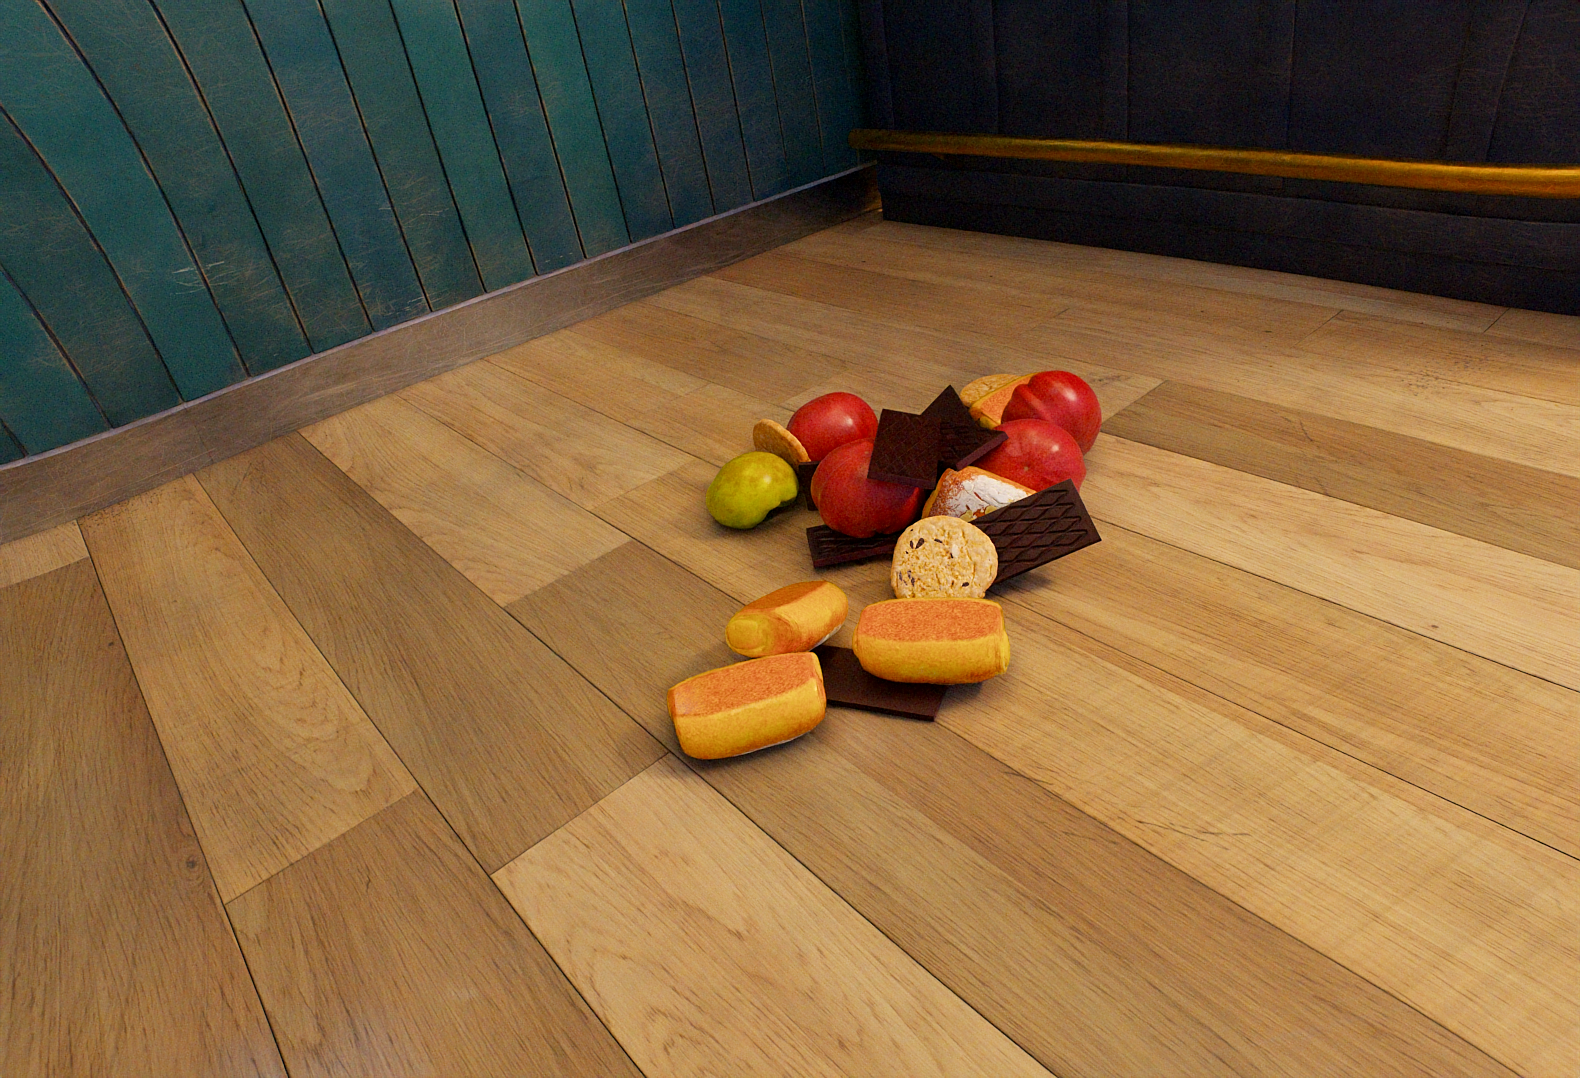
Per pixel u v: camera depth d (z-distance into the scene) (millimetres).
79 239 1222
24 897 734
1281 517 927
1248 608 821
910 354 1415
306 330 1440
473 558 1081
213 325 1352
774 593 842
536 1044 570
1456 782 635
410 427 1443
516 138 1561
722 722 729
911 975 577
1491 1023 503
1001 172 1792
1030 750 718
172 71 1232
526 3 1501
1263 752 685
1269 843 619
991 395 1124
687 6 1685
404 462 1336
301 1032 596
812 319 1607
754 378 1422
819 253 1934
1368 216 1339
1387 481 953
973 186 1847
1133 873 615
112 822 788
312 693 905
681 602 948
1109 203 1644
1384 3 1210
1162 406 1158
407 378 1593
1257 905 583
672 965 606
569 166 1635
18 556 1255
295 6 1297
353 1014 603
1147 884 607
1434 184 1170
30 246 1197
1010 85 1691
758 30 1794
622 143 1686
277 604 1055
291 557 1144
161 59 1222
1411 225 1301
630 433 1314
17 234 1188
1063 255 1701
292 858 726
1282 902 581
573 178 1646
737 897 643
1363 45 1249
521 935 640
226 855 737
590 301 1769
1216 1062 505
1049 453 922
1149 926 582
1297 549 880
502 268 1614
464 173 1524
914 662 757
